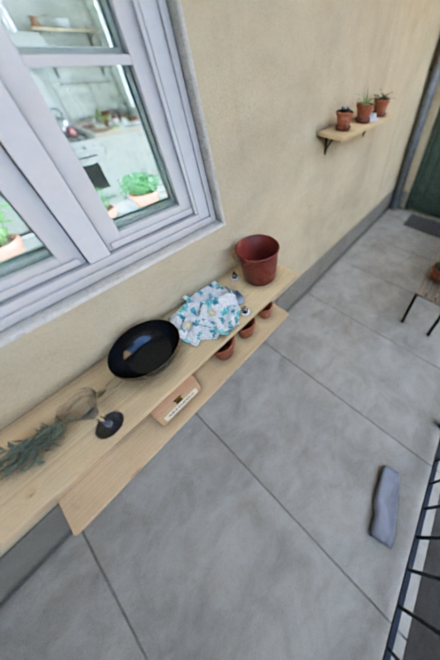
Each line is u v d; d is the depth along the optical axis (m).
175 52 0.746
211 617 1.000
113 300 0.866
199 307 1.092
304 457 1.396
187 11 0.688
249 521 1.202
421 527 1.143
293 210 1.569
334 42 1.223
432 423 1.546
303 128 1.308
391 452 1.428
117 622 0.983
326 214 1.997
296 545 1.151
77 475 0.684
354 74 1.481
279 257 1.676
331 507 1.250
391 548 1.155
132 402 0.821
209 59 0.787
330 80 1.322
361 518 1.225
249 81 0.935
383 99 1.687
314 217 1.847
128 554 1.112
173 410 1.107
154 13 0.678
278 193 1.370
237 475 1.327
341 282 2.430
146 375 0.805
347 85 1.470
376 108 1.727
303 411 1.569
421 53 2.187
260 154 1.138
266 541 1.157
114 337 0.929
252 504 1.247
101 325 0.869
